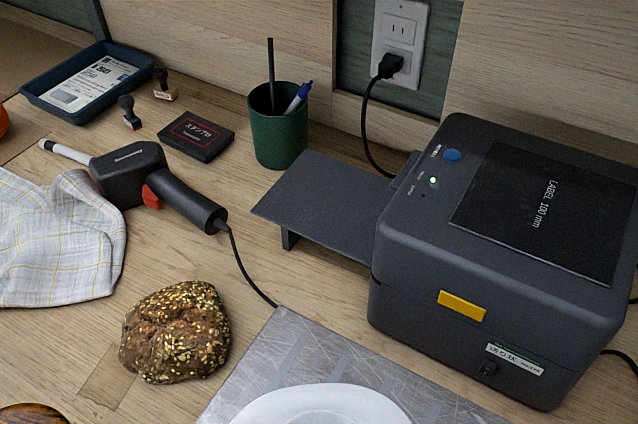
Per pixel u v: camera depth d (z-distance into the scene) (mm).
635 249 422
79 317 577
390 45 671
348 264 618
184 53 856
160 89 836
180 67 885
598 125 570
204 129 768
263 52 761
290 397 415
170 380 517
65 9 1006
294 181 626
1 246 616
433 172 485
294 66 747
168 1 796
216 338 529
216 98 846
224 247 639
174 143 750
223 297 591
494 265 413
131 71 889
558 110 583
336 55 737
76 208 685
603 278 399
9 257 614
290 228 576
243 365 455
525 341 434
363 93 756
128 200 670
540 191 462
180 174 727
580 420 492
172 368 516
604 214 443
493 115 630
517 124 621
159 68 809
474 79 612
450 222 440
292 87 711
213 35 793
